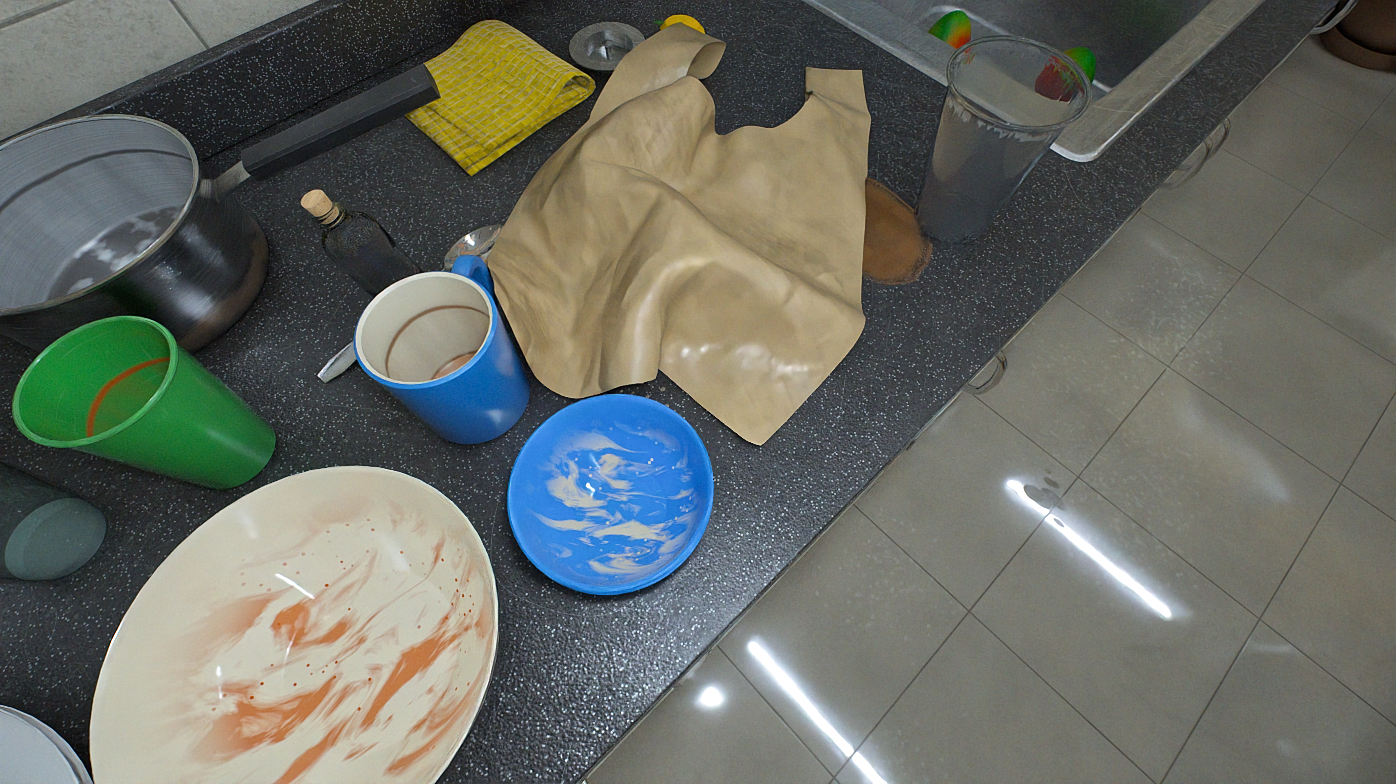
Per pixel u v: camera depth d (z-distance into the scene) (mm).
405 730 337
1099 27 865
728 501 408
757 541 396
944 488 1309
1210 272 1579
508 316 394
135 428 319
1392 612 1201
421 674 351
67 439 331
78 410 348
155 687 306
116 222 505
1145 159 556
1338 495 1309
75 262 491
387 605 368
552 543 360
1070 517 1282
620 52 618
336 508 357
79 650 363
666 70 563
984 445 1355
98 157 467
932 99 591
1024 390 1418
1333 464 1341
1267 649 1168
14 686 354
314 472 333
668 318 423
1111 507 1293
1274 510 1293
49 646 364
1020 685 1137
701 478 359
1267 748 1093
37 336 393
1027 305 482
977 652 1162
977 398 1408
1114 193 537
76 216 483
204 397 353
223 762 312
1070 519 1280
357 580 373
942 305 481
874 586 1216
